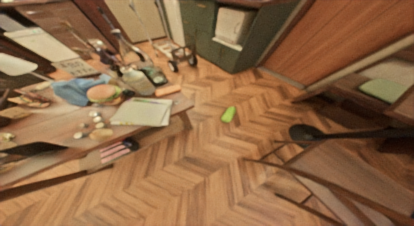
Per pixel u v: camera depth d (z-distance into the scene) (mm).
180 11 1501
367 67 827
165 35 2468
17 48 1410
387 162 819
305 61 1204
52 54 1627
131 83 321
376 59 792
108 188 767
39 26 1428
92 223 661
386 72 794
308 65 1206
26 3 1161
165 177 799
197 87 1412
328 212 662
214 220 654
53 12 1297
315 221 640
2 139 299
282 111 1138
